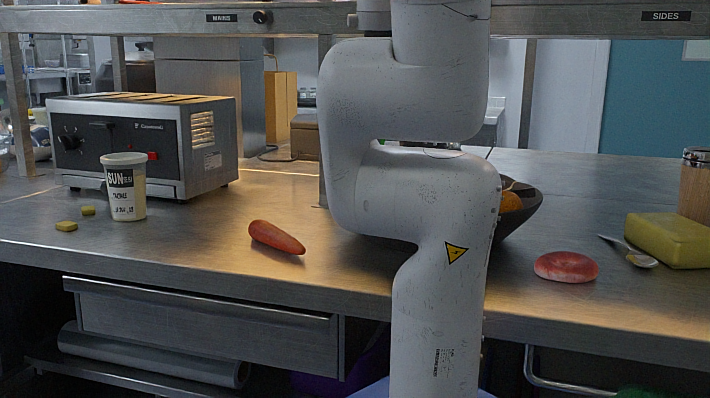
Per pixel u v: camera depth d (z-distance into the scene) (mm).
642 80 3632
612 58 3655
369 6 894
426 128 500
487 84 502
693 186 1043
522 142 3533
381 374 1248
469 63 474
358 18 917
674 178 1593
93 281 981
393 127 512
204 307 920
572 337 751
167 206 1255
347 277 879
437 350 561
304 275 884
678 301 808
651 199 1364
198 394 1185
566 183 1518
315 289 853
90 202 1280
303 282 859
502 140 3571
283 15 1176
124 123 1253
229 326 956
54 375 1460
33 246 1010
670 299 814
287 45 3859
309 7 1157
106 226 1112
